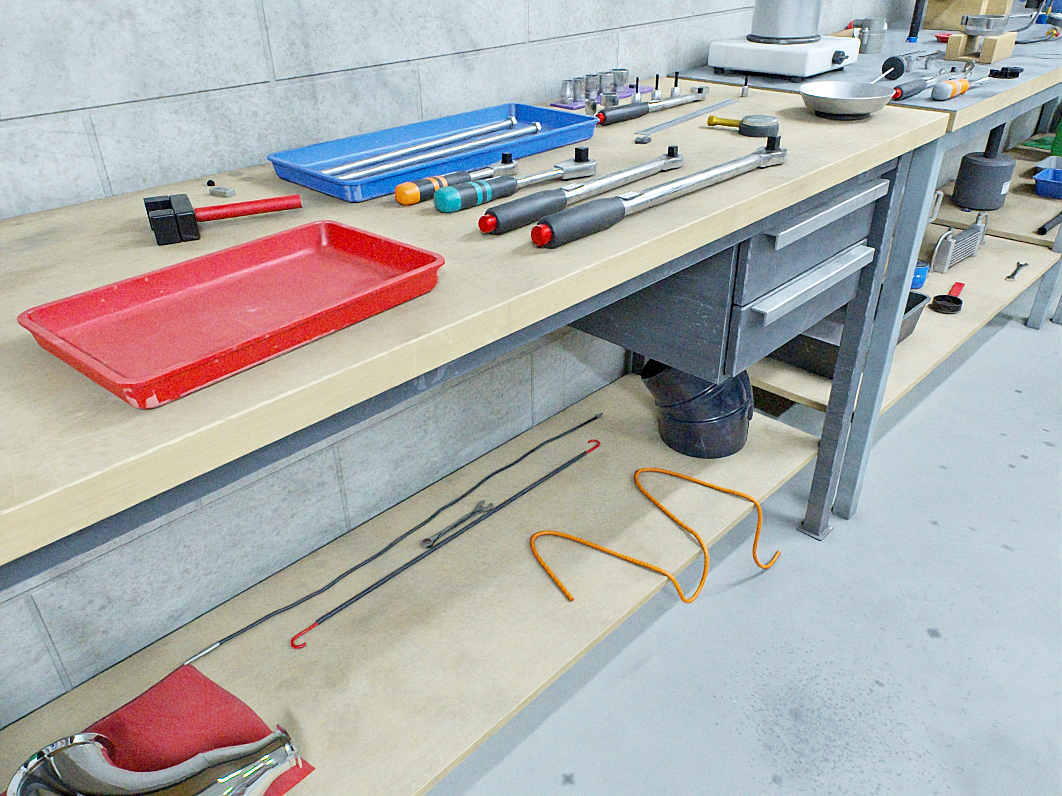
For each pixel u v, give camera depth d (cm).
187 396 59.3
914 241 151.7
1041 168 320.3
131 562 122.8
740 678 148.0
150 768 109.7
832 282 134.7
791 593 166.2
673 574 140.9
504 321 73.9
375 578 140.2
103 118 99.0
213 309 71.7
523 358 172.8
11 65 90.7
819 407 180.7
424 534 149.9
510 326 74.8
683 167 110.5
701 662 151.3
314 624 130.7
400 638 128.4
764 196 100.5
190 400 58.8
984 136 338.9
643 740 137.3
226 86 108.1
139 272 80.3
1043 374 242.2
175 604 131.2
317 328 65.8
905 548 177.5
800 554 176.2
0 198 94.3
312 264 80.8
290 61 113.2
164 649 127.4
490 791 129.8
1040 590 166.2
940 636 156.0
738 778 131.1
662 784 130.4
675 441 170.8
